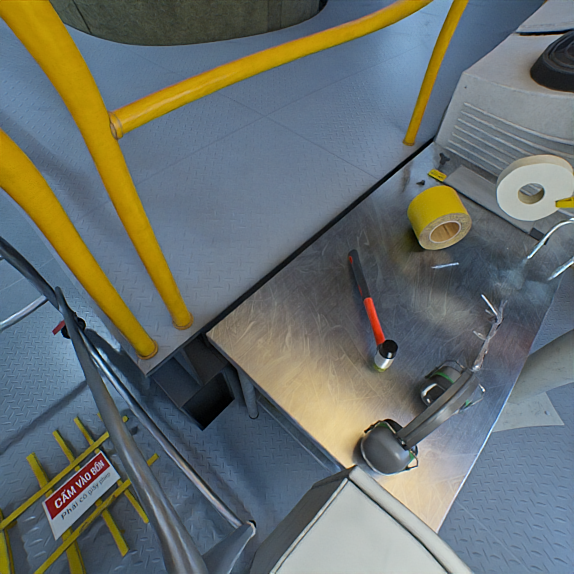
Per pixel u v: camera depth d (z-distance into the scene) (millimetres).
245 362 703
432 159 1142
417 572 209
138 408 1156
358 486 241
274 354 716
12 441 1295
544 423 1410
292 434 1186
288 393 671
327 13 2293
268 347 724
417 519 226
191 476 1045
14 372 1446
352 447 619
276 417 1216
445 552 216
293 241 1008
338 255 880
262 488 1253
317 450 1159
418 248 905
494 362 726
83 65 342
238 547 615
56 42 320
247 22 1967
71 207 1054
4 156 335
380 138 1339
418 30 2167
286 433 1372
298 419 644
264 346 725
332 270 851
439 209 806
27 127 1305
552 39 1087
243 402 1435
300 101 1481
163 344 803
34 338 1544
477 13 2295
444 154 1165
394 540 217
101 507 1133
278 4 2017
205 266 940
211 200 1092
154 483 372
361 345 737
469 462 606
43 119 1347
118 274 912
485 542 1178
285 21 2137
